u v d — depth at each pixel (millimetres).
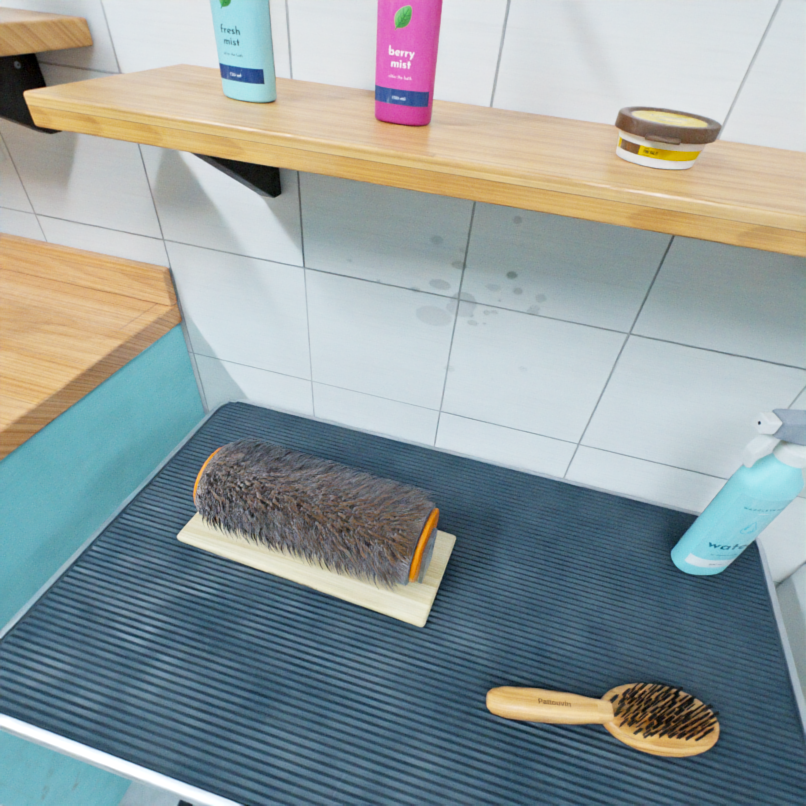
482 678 521
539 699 488
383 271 637
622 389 656
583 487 726
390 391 767
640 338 604
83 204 693
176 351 795
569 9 427
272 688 498
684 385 629
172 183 635
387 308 671
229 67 407
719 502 559
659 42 426
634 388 650
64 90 403
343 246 629
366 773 451
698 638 571
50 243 745
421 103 390
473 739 479
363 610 563
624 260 550
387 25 361
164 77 471
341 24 477
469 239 580
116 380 689
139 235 702
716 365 600
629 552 650
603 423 700
